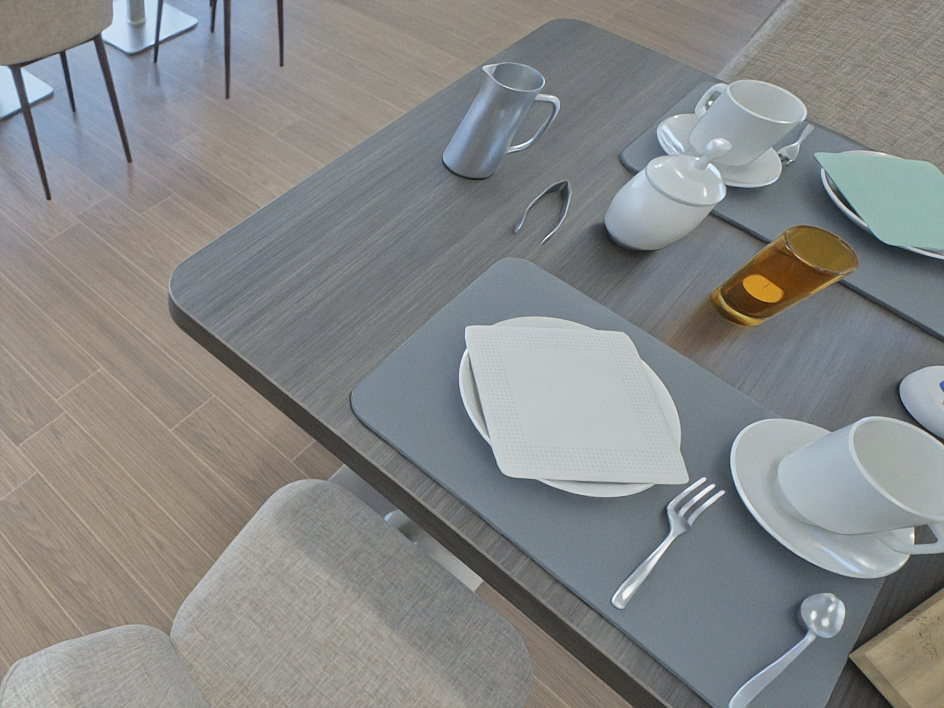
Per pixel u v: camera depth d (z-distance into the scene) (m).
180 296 0.448
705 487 0.363
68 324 1.406
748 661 0.313
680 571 0.337
